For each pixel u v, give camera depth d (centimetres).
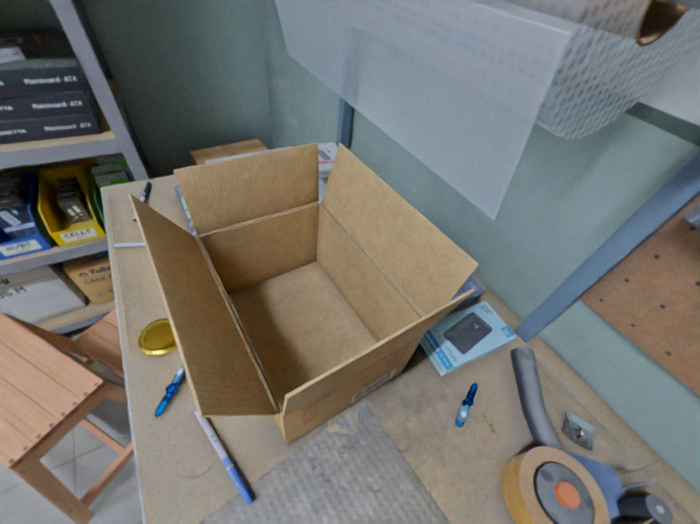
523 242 58.7
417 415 49.0
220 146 147.6
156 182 80.2
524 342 60.4
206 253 45.3
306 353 53.2
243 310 57.4
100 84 81.5
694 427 44.6
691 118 35.5
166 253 34.5
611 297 46.6
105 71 116.5
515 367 53.4
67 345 111.0
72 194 111.0
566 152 47.6
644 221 38.6
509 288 64.8
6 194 99.9
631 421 51.9
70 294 127.0
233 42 130.6
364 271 50.7
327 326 57.3
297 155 48.1
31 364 80.9
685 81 35.0
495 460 46.0
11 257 101.9
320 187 76.5
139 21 112.3
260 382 33.0
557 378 56.1
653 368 46.7
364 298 54.3
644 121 38.9
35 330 92.2
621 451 48.9
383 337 53.4
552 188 51.0
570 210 49.7
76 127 88.4
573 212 49.4
